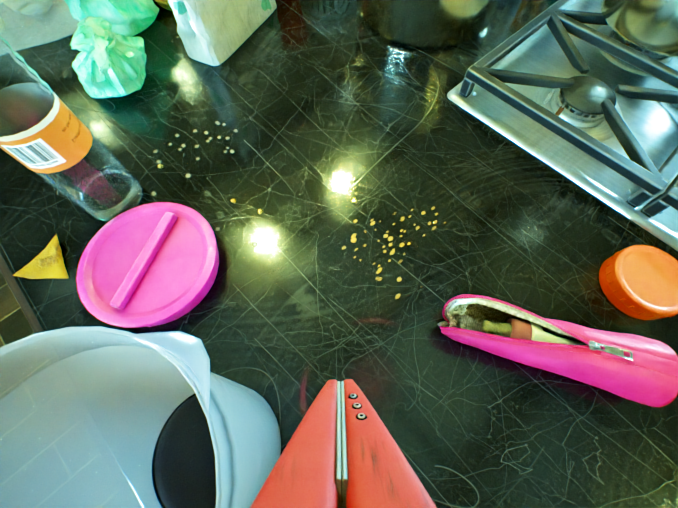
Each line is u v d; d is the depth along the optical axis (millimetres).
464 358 354
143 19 553
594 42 520
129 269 367
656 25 468
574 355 303
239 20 550
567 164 459
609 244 412
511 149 476
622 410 333
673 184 396
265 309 375
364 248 408
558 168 458
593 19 539
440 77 540
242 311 374
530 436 323
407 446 319
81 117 498
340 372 347
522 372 348
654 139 481
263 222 423
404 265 399
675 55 484
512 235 417
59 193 440
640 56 492
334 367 349
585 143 423
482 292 385
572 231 420
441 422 328
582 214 431
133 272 354
